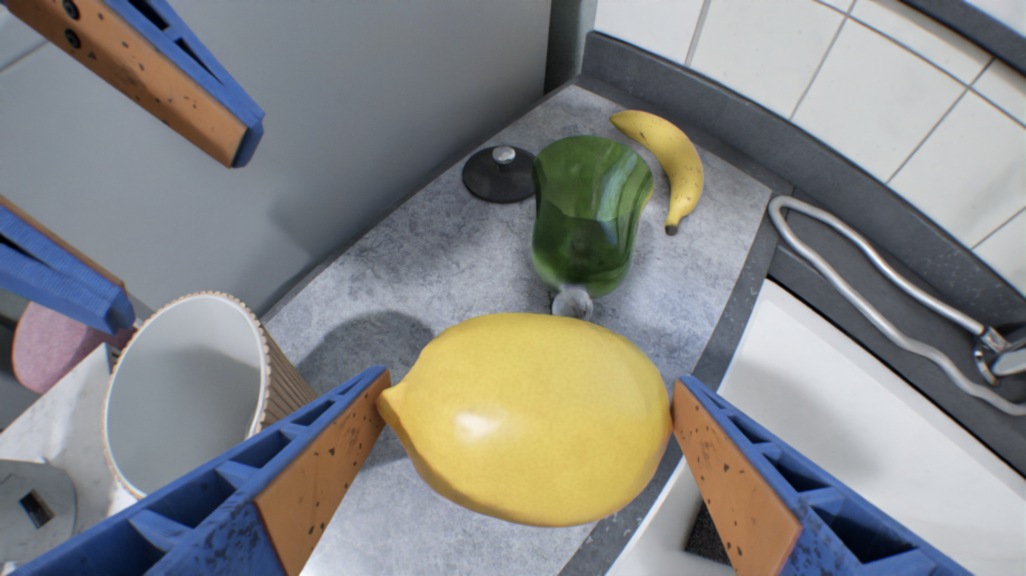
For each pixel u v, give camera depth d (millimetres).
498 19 343
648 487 219
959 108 205
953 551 314
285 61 208
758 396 442
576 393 68
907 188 283
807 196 369
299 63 218
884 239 326
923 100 226
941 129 227
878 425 318
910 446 296
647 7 360
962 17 158
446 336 80
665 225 318
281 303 283
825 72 280
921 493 314
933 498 302
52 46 96
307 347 261
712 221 335
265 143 233
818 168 341
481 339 75
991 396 224
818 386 356
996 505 234
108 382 413
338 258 303
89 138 131
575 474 64
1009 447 220
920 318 285
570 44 468
